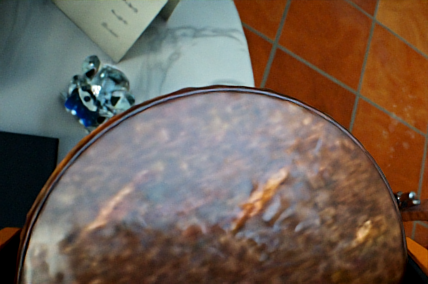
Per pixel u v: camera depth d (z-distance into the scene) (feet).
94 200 0.297
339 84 5.438
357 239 0.361
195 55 1.794
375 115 5.640
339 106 5.361
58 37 1.532
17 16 1.475
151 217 0.306
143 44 1.689
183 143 0.315
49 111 1.470
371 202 0.368
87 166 0.298
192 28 1.811
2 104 1.401
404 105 5.953
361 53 5.736
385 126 5.690
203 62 1.806
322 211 0.348
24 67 1.456
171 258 0.309
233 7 1.939
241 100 0.332
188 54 1.779
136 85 1.643
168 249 0.309
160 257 0.307
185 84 1.746
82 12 1.530
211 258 0.318
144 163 0.306
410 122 5.945
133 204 0.302
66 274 0.292
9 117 1.404
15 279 0.289
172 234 0.309
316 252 0.346
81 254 0.294
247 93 0.335
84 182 0.297
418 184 5.785
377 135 5.586
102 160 0.300
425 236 5.659
